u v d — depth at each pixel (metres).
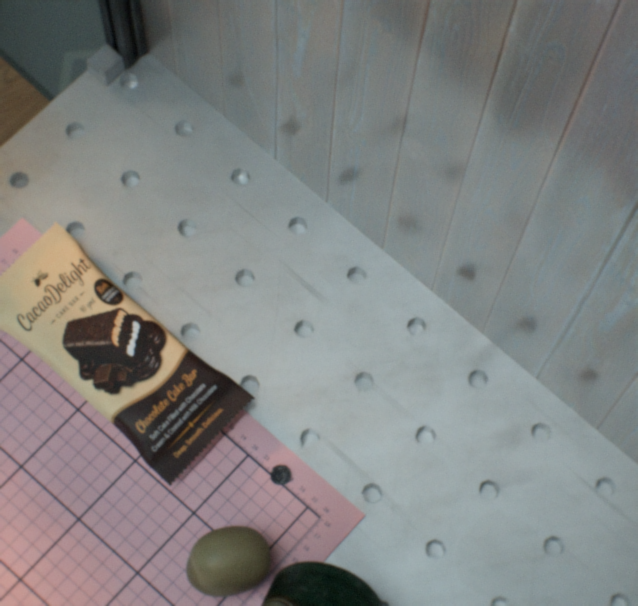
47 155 1.038
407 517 0.961
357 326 1.004
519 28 0.686
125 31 1.017
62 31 1.904
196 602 0.936
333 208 1.031
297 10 0.840
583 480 0.973
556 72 0.691
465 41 0.730
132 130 1.047
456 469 0.973
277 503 0.959
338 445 0.976
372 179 0.943
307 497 0.961
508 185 0.812
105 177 1.034
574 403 0.978
